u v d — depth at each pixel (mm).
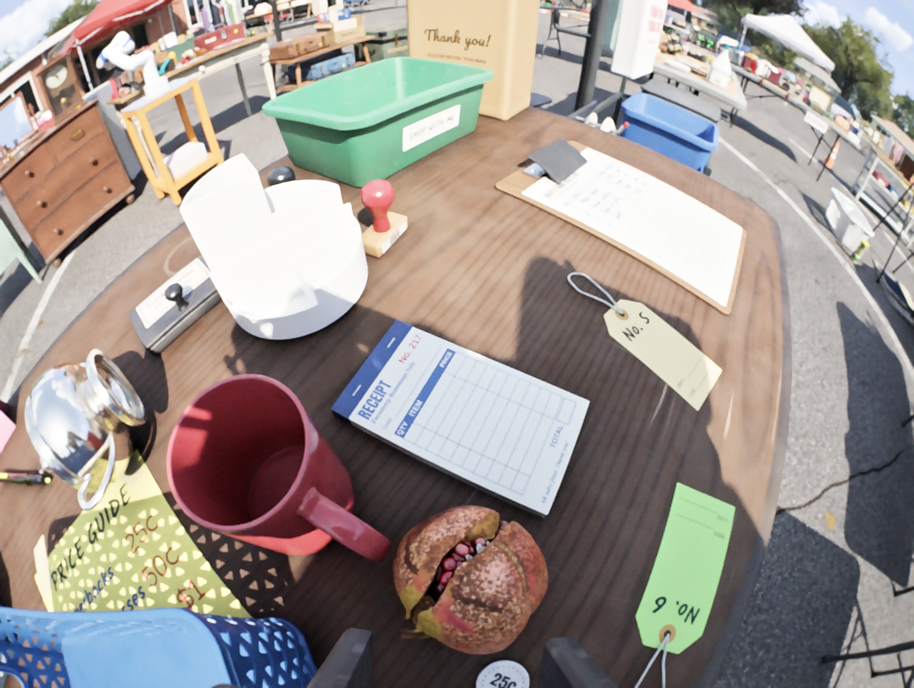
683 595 192
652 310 335
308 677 158
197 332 321
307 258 314
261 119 2543
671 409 275
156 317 309
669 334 318
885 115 20035
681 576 200
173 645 163
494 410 266
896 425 945
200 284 332
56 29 18162
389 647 185
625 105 933
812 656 523
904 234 2180
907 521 660
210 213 258
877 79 8836
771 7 14288
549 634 188
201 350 309
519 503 230
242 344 313
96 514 213
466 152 507
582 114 766
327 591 204
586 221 406
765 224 452
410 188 447
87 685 118
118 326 329
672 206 440
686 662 164
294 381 292
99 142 1451
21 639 91
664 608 189
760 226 446
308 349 309
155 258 392
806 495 862
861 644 452
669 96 1050
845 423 996
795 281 1479
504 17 430
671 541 216
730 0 15395
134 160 2135
